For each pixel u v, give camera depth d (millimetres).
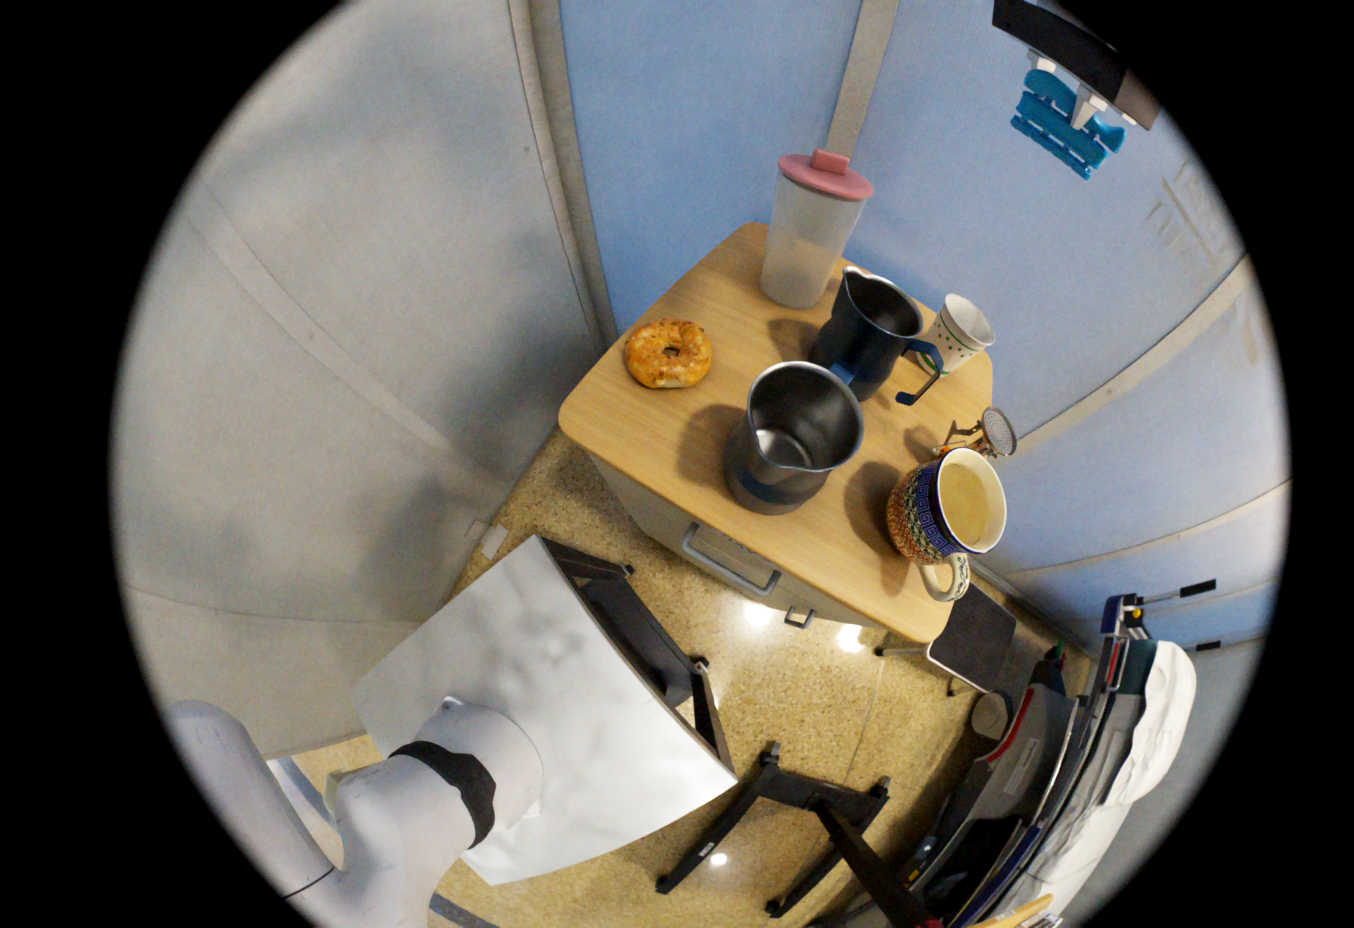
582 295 872
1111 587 505
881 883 275
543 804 255
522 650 323
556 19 159
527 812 242
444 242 411
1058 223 177
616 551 1014
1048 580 740
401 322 426
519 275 631
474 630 325
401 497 608
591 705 309
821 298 386
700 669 775
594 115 367
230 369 128
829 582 275
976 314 292
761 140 334
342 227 214
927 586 235
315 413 324
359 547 514
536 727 293
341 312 297
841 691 888
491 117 293
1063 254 203
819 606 433
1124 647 330
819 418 257
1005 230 247
